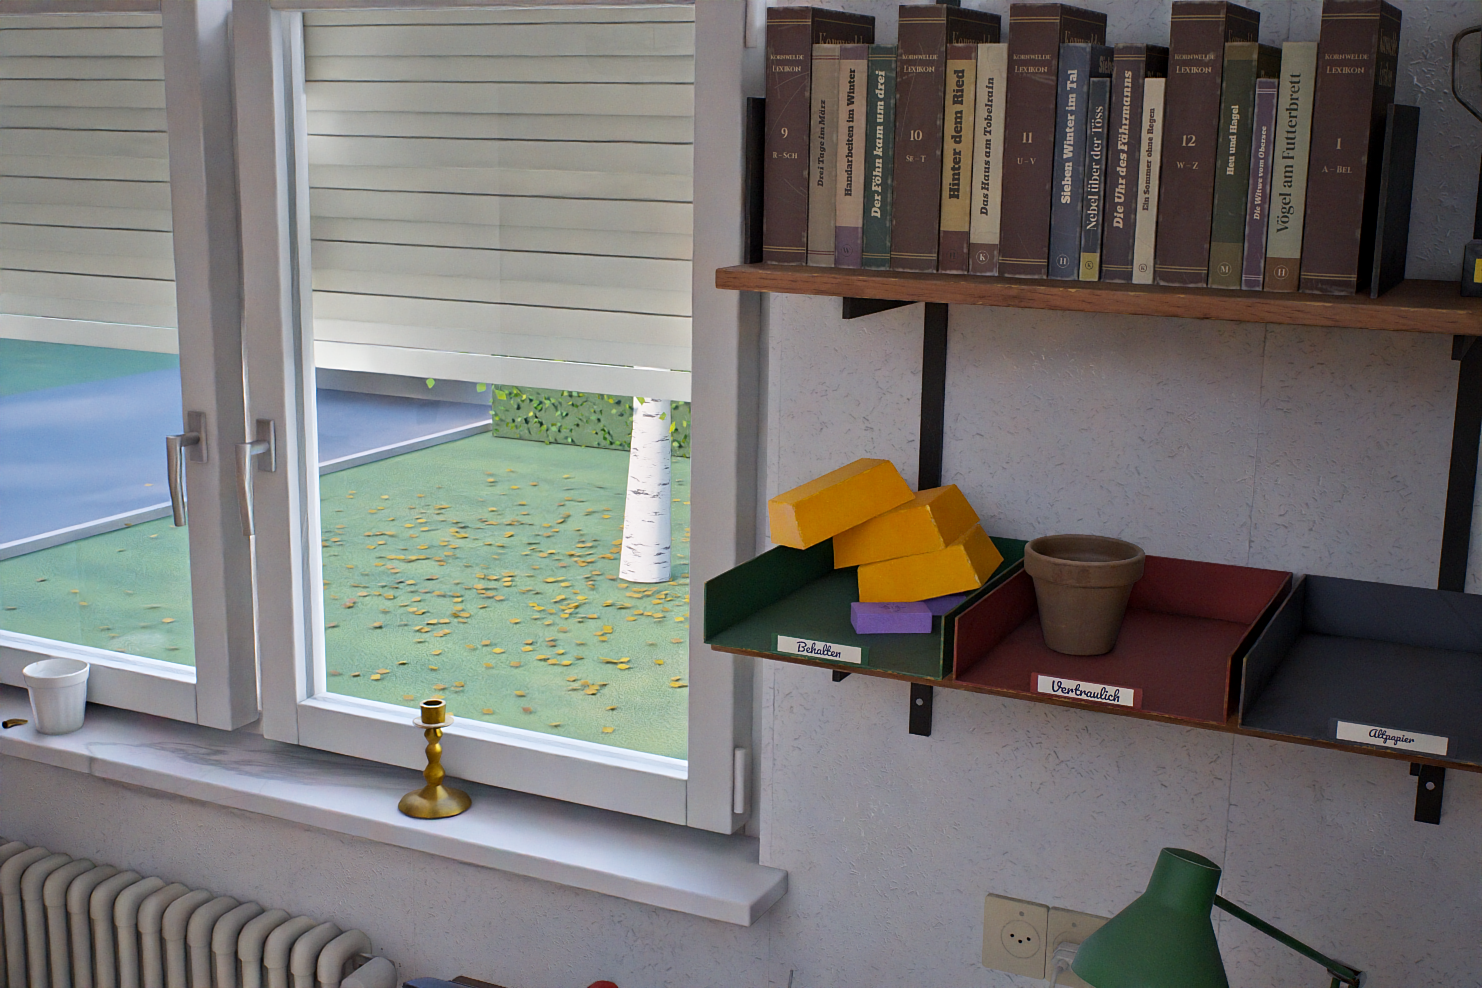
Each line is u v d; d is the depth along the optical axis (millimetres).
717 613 1730
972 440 1915
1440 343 1689
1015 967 1997
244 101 2276
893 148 1666
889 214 1678
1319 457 1758
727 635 1733
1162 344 1806
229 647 2465
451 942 2369
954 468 1930
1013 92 1604
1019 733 1953
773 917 2137
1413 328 1416
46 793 2667
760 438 2106
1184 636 1754
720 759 2139
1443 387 1695
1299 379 1752
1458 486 1696
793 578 1892
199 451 2406
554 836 2201
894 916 2064
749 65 1978
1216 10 1515
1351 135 1483
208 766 2418
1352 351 1726
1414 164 1638
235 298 2402
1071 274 1612
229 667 2470
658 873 2098
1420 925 1798
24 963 2606
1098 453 1856
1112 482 1855
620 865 2119
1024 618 1789
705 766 2151
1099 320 1830
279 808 2313
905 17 1633
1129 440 1839
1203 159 1541
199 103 2307
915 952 2060
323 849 2440
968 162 1637
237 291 2404
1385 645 1734
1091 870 1945
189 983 2481
